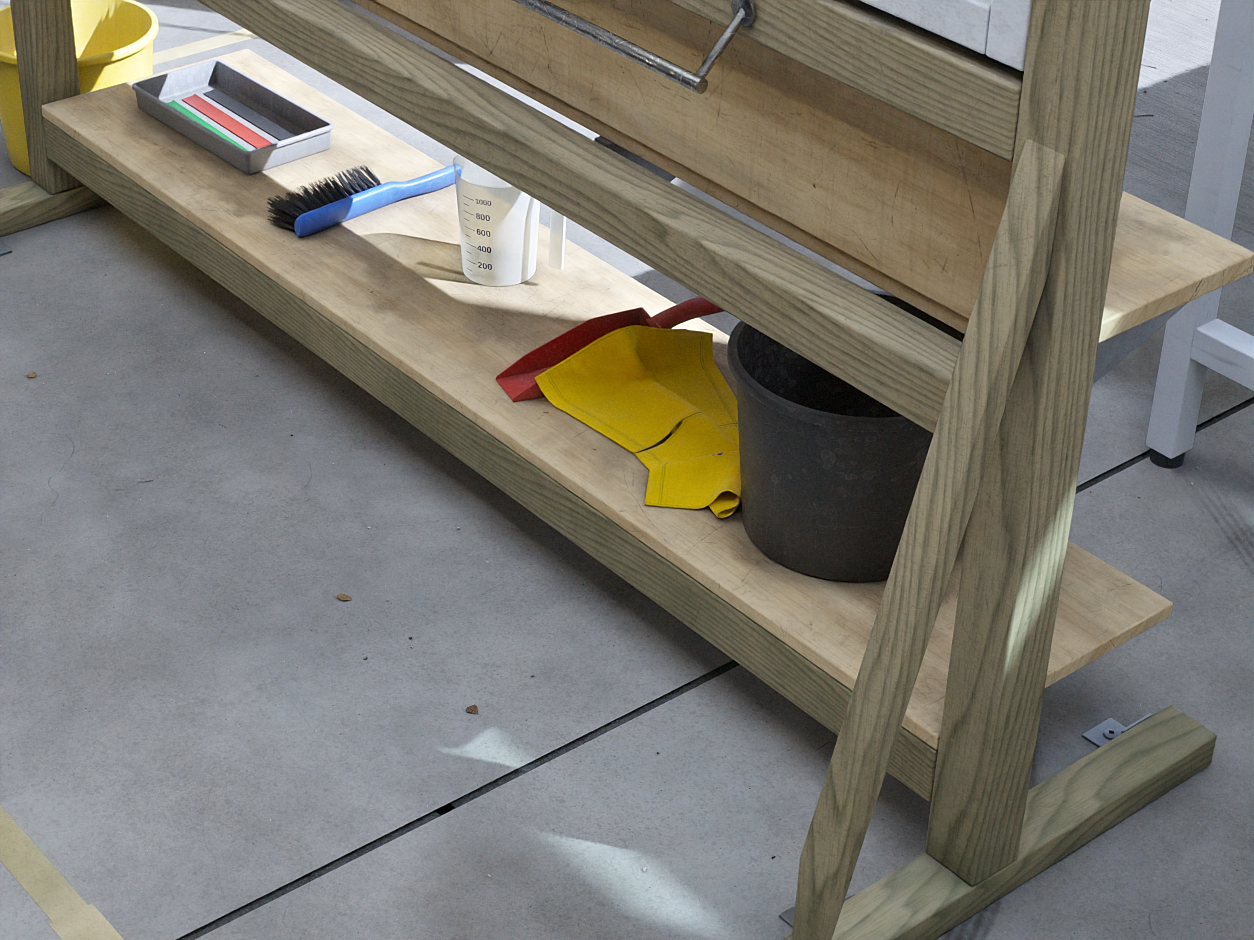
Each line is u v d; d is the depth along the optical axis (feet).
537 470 9.031
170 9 14.400
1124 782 8.218
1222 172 9.419
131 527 9.654
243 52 12.210
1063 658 7.983
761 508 8.345
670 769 8.447
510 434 9.109
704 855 8.066
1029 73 6.320
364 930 7.714
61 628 9.061
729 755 8.521
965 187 6.969
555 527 9.065
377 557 9.518
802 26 6.977
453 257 10.333
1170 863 8.084
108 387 10.589
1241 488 10.110
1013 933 7.777
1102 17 6.081
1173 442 10.128
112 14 12.647
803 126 7.454
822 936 7.344
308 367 10.781
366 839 8.088
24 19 11.413
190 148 11.213
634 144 8.232
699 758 8.503
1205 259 7.529
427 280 10.148
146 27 12.489
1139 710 8.798
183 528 9.658
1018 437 6.839
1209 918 7.856
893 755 7.841
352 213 10.585
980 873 7.734
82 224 11.937
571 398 9.318
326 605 9.233
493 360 9.584
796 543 8.290
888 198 7.253
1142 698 8.860
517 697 8.775
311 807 8.223
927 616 6.887
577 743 8.578
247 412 10.437
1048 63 6.254
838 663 7.930
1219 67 9.248
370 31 9.161
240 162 10.976
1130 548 9.702
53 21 11.440
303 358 10.849
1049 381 6.682
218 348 10.908
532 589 9.359
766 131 7.606
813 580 8.334
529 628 9.140
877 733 7.011
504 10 8.541
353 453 10.173
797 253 7.664
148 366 10.754
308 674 8.860
